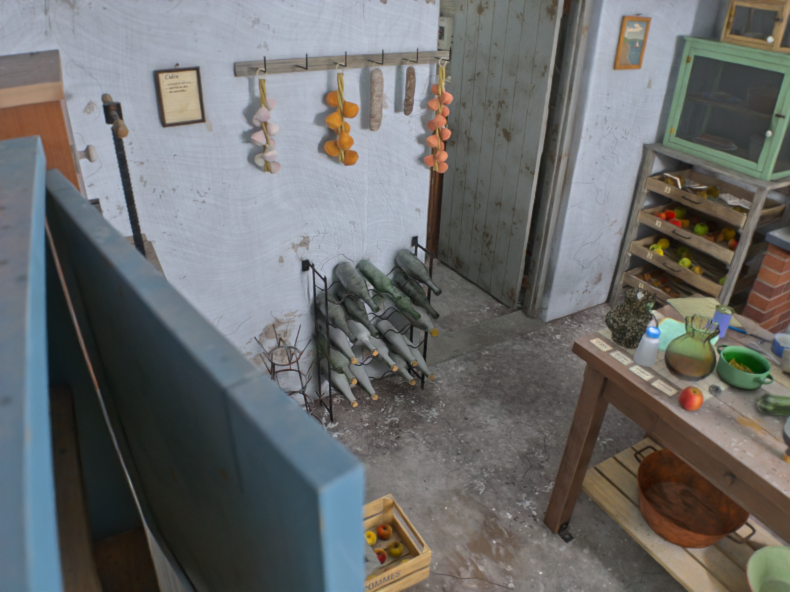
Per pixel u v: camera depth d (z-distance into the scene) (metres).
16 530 0.117
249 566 0.283
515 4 2.743
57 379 0.491
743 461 1.254
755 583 1.567
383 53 1.914
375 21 1.962
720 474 1.374
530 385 2.822
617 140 2.883
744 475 1.254
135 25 1.603
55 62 0.780
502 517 2.130
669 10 2.630
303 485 0.168
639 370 1.552
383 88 2.016
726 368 1.476
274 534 0.212
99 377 0.481
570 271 3.209
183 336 0.226
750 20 2.581
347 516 0.176
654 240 3.327
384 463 2.362
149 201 1.879
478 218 3.474
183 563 0.506
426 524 2.099
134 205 1.422
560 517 2.003
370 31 1.971
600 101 2.688
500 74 2.976
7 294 0.206
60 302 0.461
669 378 1.524
